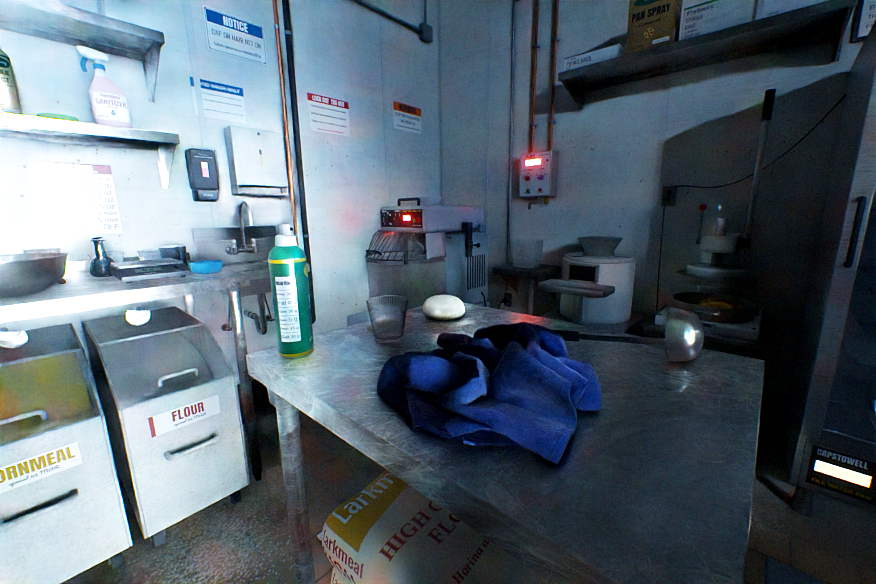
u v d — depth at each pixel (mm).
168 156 1692
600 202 2404
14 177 1456
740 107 1879
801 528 1323
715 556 291
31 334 1379
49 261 1110
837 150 1582
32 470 987
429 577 678
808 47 1692
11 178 1451
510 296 2973
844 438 1229
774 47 1761
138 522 1257
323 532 828
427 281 2433
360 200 2670
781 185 1825
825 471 1294
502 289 3020
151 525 1208
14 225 1472
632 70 2068
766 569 584
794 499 1399
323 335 830
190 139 1867
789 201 1815
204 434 1293
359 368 651
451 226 2585
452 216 2580
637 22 1853
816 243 1777
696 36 1687
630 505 343
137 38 1531
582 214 2494
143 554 1256
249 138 1979
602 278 2022
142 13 1674
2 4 1274
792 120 1764
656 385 574
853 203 1133
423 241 2927
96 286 1228
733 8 1611
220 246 2003
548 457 401
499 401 485
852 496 1259
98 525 1106
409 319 944
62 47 1507
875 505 1225
